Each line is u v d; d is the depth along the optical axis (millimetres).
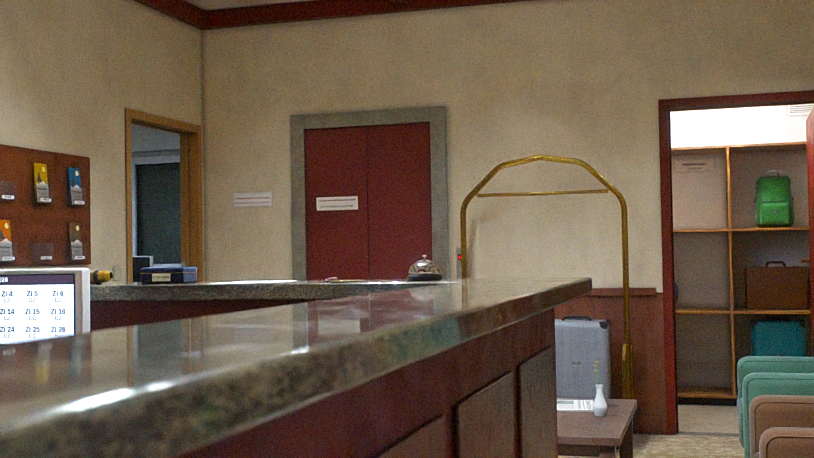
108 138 6025
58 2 5591
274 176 7004
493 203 6552
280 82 7005
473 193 6185
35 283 2448
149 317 2664
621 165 6321
